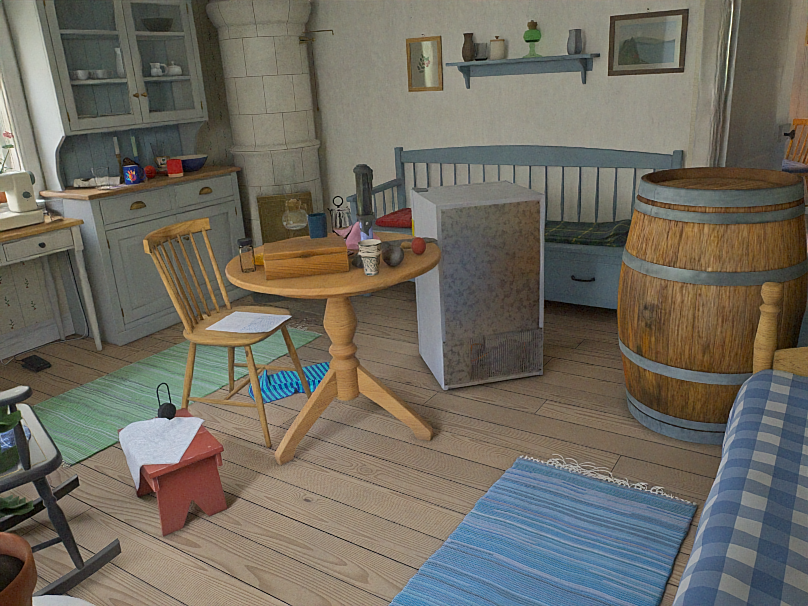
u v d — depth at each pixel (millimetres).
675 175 2646
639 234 2433
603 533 2033
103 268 3629
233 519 2210
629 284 2490
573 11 3698
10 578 763
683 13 3397
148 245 2493
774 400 1685
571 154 3889
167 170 3976
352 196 4173
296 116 4446
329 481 2386
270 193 4517
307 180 4599
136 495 2367
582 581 1849
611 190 3883
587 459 2430
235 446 2653
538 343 3036
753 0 3471
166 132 4347
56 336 3918
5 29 3466
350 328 2529
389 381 3141
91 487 2434
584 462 2413
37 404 3102
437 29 4168
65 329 3959
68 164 3826
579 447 2509
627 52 3604
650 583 1828
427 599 1818
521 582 1858
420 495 2277
